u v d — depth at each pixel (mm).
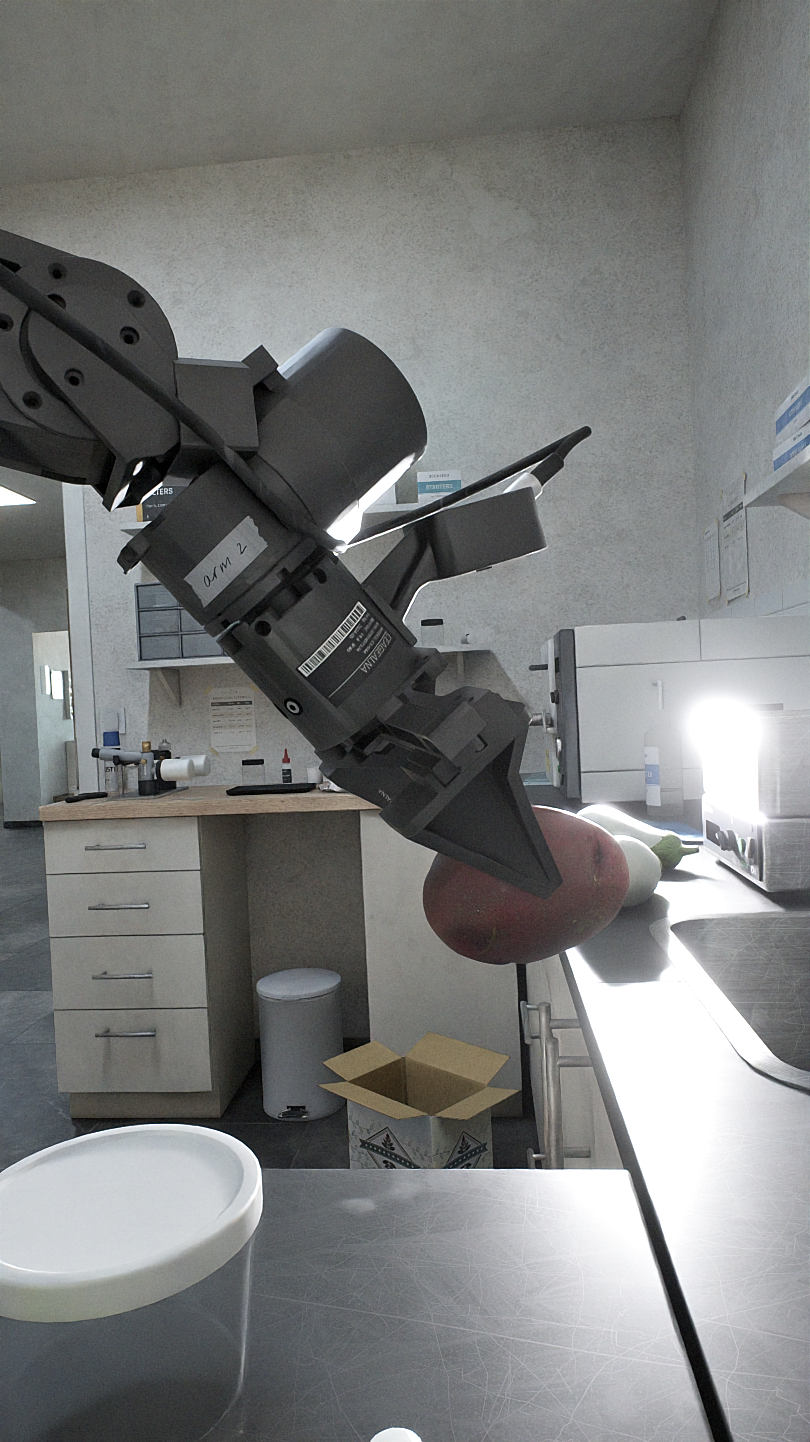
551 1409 292
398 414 336
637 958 785
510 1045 2362
